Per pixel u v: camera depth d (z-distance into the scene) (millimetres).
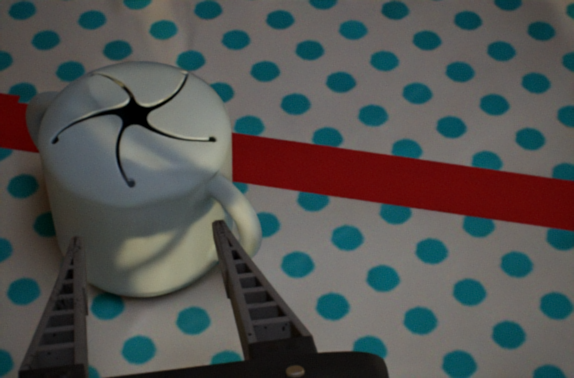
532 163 722
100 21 790
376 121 740
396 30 786
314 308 661
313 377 429
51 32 784
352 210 700
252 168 718
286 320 477
